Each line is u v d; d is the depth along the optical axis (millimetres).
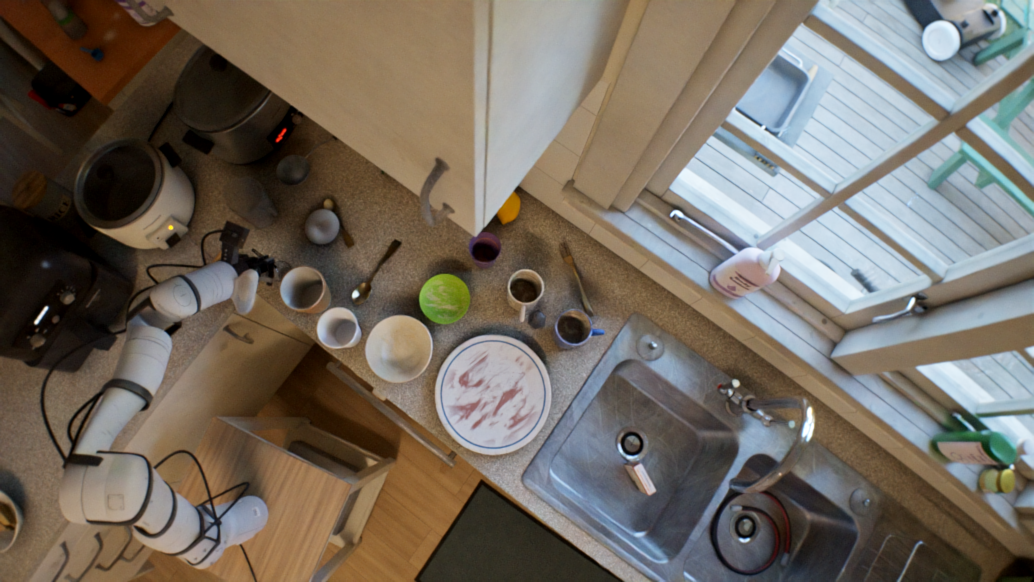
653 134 830
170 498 754
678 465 1369
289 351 1837
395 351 1238
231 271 999
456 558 1966
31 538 1124
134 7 728
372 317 1269
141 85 1417
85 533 1306
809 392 1240
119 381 721
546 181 1232
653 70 715
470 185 591
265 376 1786
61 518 1140
